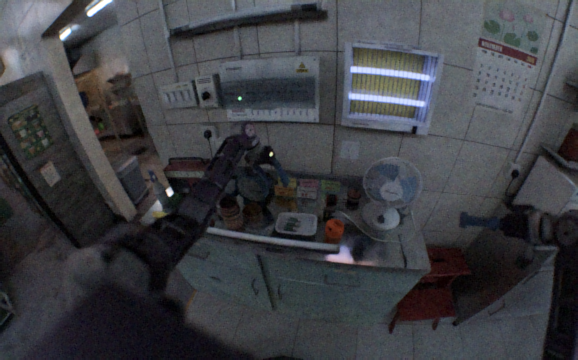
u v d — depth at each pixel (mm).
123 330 83
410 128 663
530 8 294
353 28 594
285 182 765
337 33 621
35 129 1060
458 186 837
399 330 1065
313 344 1086
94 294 98
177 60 811
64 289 1294
